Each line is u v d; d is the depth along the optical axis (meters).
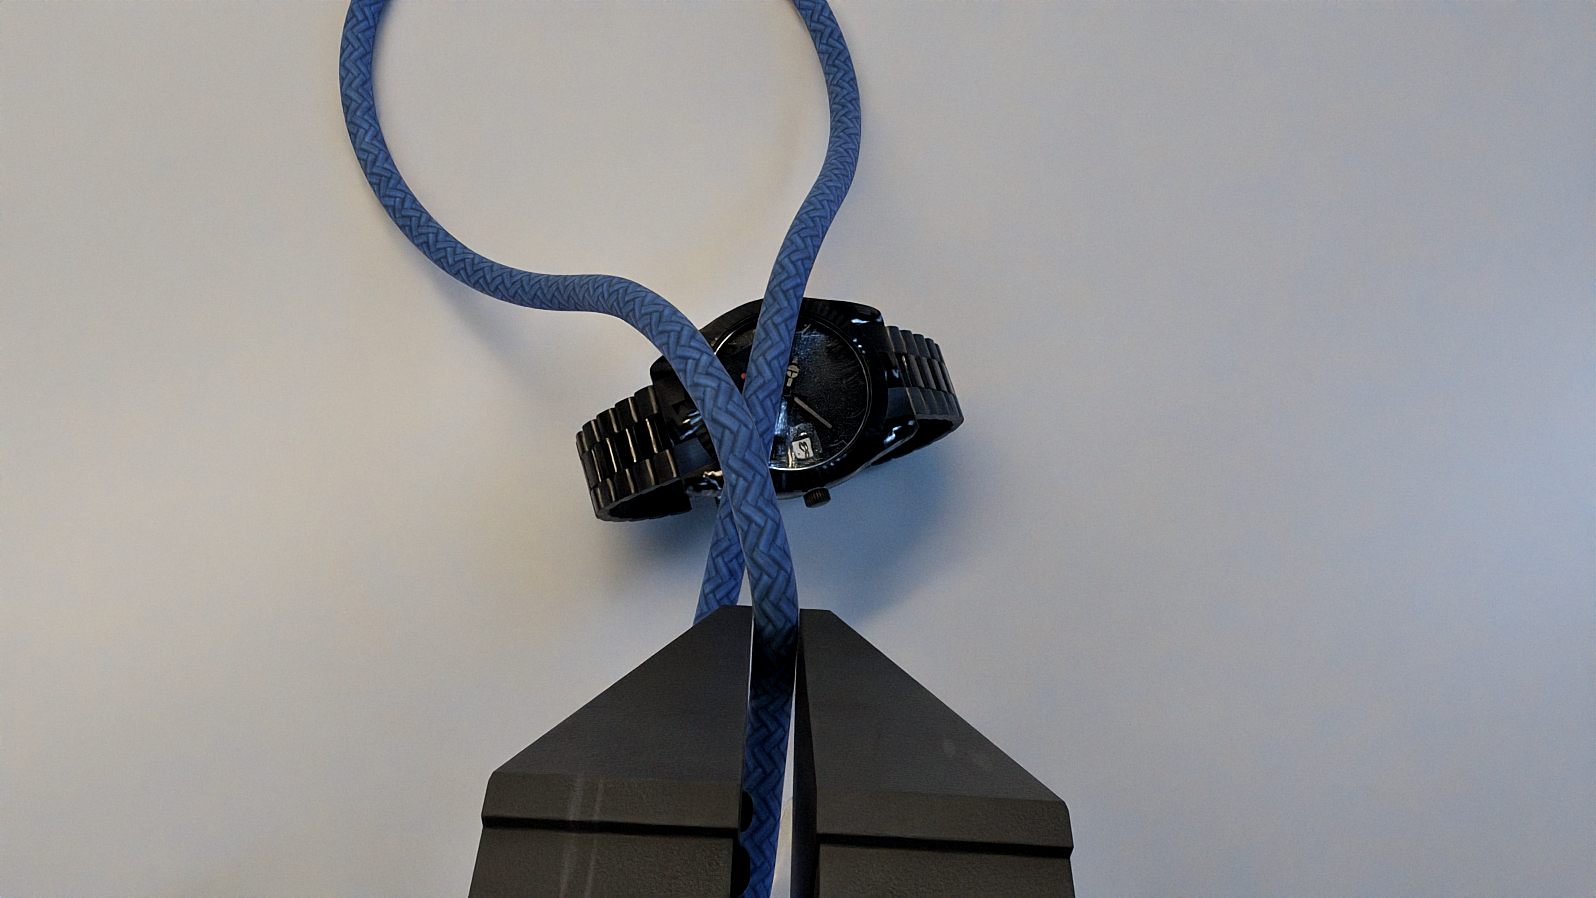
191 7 0.332
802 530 0.311
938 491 0.317
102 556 0.296
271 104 0.327
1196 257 0.339
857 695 0.174
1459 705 0.315
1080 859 0.298
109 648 0.291
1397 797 0.308
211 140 0.323
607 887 0.132
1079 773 0.303
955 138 0.342
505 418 0.312
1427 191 0.350
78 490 0.299
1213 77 0.353
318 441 0.307
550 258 0.323
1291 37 0.359
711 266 0.327
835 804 0.137
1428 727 0.313
